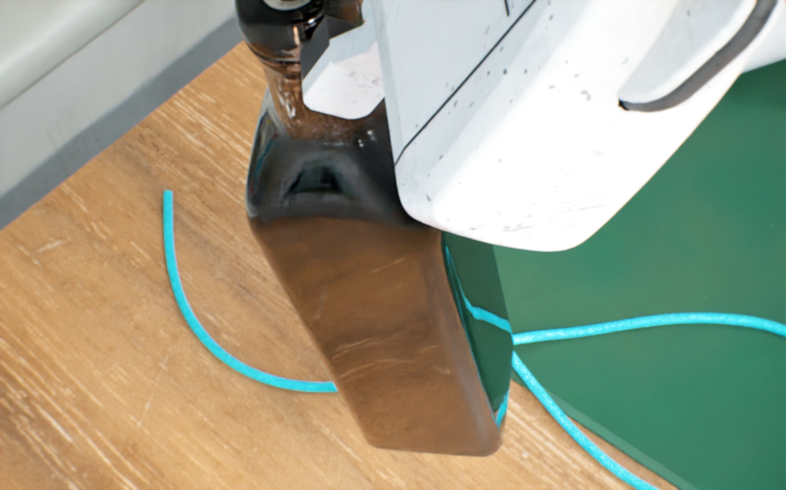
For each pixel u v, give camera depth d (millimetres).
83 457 675
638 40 214
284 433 679
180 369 698
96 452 677
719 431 669
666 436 669
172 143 772
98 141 954
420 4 256
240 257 732
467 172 232
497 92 226
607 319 703
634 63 217
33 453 677
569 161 232
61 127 912
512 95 223
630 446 666
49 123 899
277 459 672
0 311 719
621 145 231
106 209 750
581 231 250
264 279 724
